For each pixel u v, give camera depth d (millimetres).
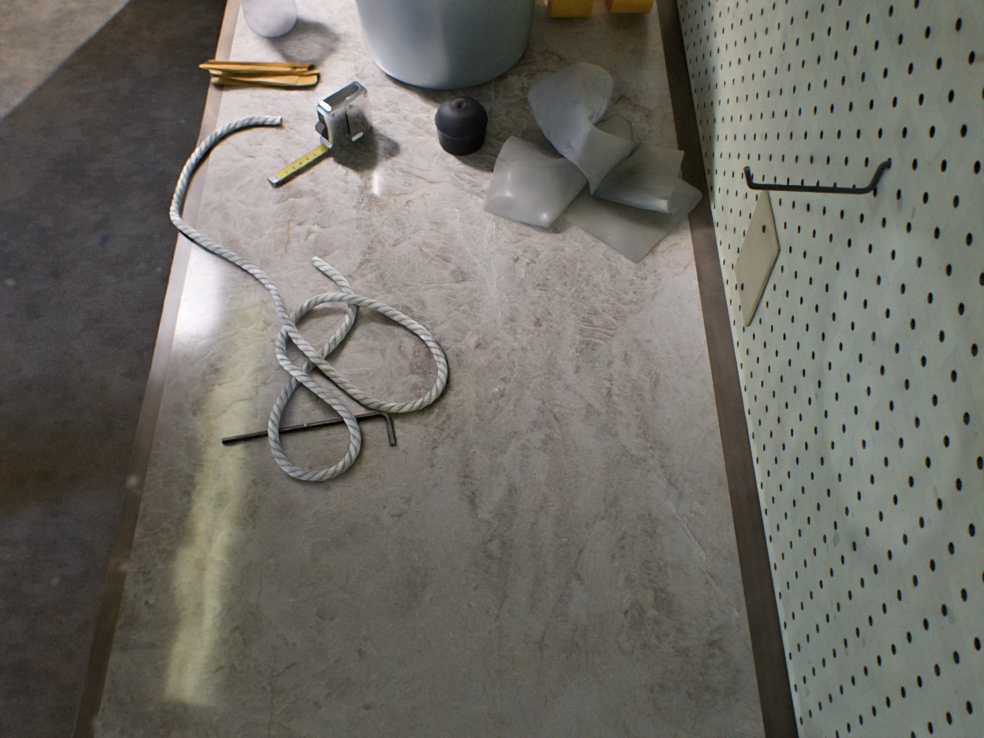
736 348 946
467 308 984
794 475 769
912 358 554
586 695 782
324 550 848
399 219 1047
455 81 1128
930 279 531
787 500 787
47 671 1696
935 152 525
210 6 2638
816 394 717
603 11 1226
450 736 766
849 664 654
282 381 940
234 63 1158
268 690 785
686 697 780
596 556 844
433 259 1018
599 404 924
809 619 735
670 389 932
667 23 1215
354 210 1054
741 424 913
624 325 972
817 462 715
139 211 2253
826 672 698
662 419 915
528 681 788
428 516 865
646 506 868
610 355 953
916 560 550
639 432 908
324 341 964
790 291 777
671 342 961
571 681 788
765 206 828
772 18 821
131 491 881
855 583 642
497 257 1019
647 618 815
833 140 679
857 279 636
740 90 926
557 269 1010
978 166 483
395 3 1037
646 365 947
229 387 937
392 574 836
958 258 500
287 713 776
